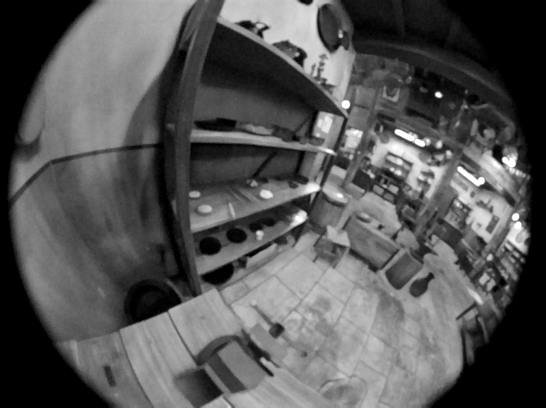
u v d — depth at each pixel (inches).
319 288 50.86
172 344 7.04
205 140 15.52
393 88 38.86
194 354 7.07
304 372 22.02
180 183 15.83
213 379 4.46
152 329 7.31
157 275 34.17
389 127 175.83
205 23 7.28
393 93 107.90
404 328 31.51
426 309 37.62
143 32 8.12
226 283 40.44
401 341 26.41
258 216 51.88
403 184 179.81
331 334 33.61
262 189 39.10
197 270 26.02
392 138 189.37
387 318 37.70
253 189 37.74
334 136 224.17
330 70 42.16
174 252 36.05
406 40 21.93
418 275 62.26
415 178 172.83
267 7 16.23
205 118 25.74
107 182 16.39
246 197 33.36
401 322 34.58
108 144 14.19
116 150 15.79
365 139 152.07
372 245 62.78
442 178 91.82
